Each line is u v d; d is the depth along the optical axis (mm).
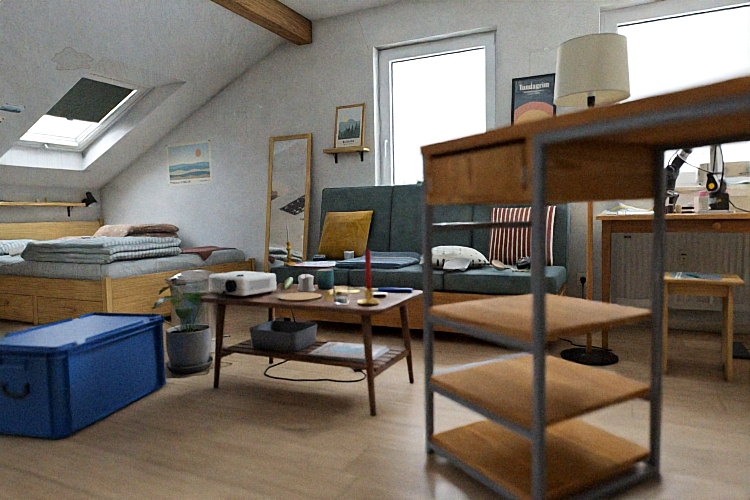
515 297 1725
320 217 4303
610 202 3326
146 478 1486
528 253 3153
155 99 4484
